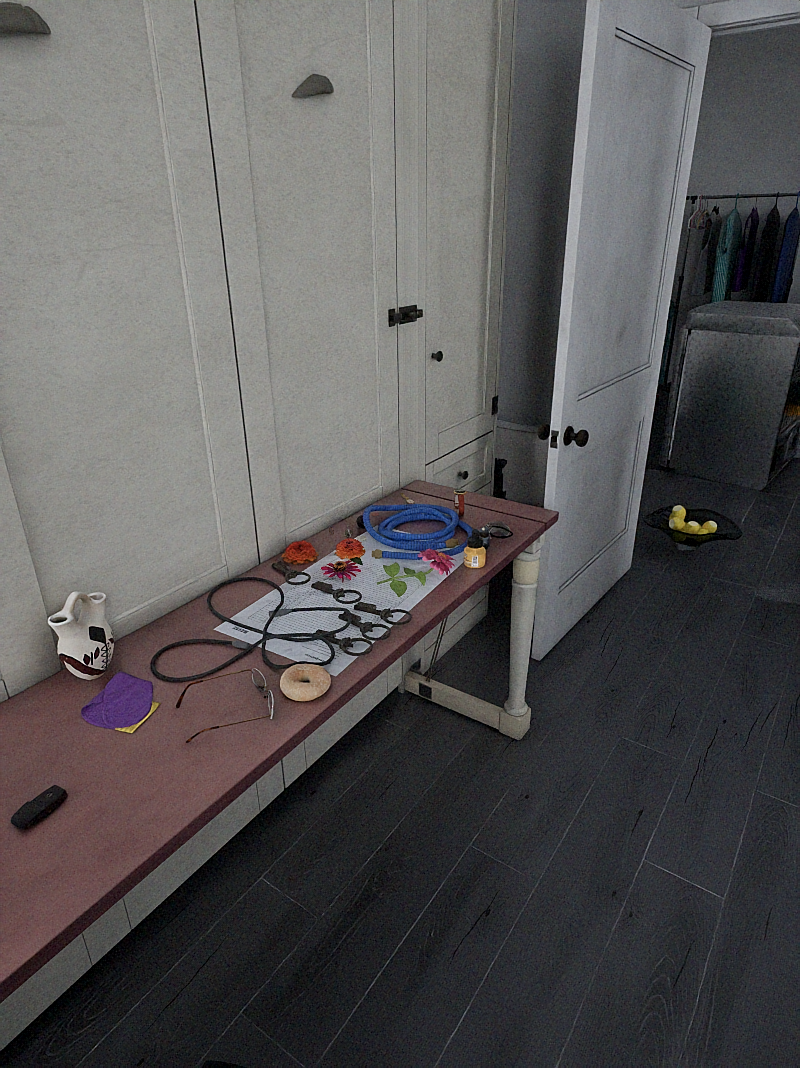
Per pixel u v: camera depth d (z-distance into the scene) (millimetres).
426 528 1743
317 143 1439
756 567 3124
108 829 893
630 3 1777
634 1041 1344
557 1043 1342
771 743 2088
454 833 1796
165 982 1459
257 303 1394
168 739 1045
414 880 1671
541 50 2590
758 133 5303
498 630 2675
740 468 3993
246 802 1747
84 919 791
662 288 2522
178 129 1163
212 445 1382
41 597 1151
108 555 1248
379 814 1856
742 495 3924
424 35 1634
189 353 1293
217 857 1740
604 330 2212
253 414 1455
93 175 1069
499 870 1694
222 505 1442
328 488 1739
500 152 2041
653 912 1588
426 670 2437
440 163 1804
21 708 1117
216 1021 1387
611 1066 1305
